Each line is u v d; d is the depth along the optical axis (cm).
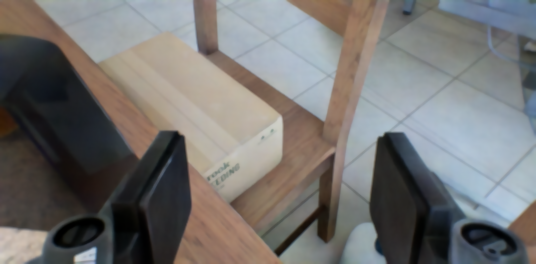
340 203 112.6
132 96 61.0
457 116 134.7
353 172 119.8
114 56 67.5
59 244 8.1
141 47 69.1
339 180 81.2
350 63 57.1
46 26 42.5
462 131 130.3
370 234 84.2
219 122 57.1
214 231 26.5
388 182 10.8
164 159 10.5
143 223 8.9
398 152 10.6
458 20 171.8
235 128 56.3
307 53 159.0
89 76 37.3
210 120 57.4
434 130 130.7
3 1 45.6
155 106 59.4
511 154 123.9
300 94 143.0
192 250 25.7
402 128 131.4
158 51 68.4
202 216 27.3
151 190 9.2
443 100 139.9
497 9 68.6
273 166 65.2
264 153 60.2
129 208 8.6
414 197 8.9
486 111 136.1
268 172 65.2
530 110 72.0
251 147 56.3
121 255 8.3
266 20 175.0
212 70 65.0
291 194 64.2
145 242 9.2
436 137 128.7
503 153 124.2
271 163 64.0
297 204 112.5
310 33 168.0
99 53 159.9
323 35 166.9
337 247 103.9
